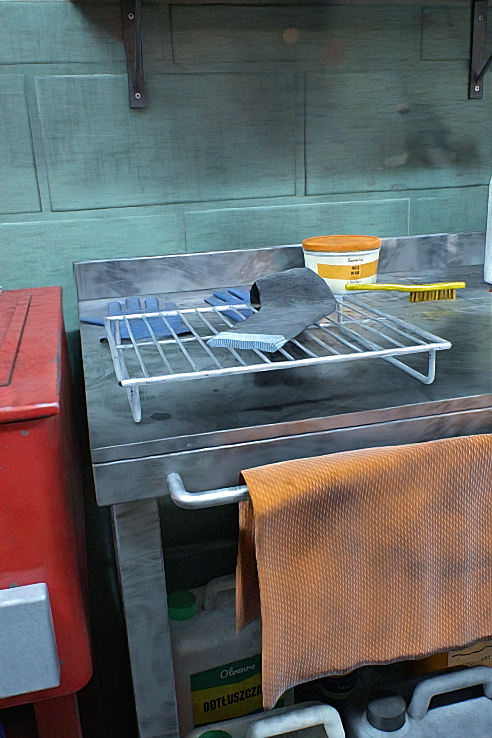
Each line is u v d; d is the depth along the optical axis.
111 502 0.521
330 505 0.506
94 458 0.508
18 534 0.536
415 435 0.575
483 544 0.559
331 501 0.504
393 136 1.115
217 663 0.987
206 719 1.006
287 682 0.544
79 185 1.013
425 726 0.807
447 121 1.131
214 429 0.532
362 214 1.139
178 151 1.035
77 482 0.772
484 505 0.553
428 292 0.938
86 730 1.137
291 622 0.525
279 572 0.510
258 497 0.480
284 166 1.083
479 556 0.562
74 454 0.781
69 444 0.680
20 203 0.999
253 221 1.095
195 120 1.029
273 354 0.723
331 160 1.099
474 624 0.574
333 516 0.511
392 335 0.776
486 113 1.145
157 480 0.526
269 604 0.507
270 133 1.063
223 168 1.060
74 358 1.084
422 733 0.797
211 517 1.227
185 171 1.046
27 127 0.973
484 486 0.547
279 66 1.040
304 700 1.156
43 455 0.524
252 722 0.823
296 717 0.772
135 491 0.524
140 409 0.541
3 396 0.527
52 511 0.539
